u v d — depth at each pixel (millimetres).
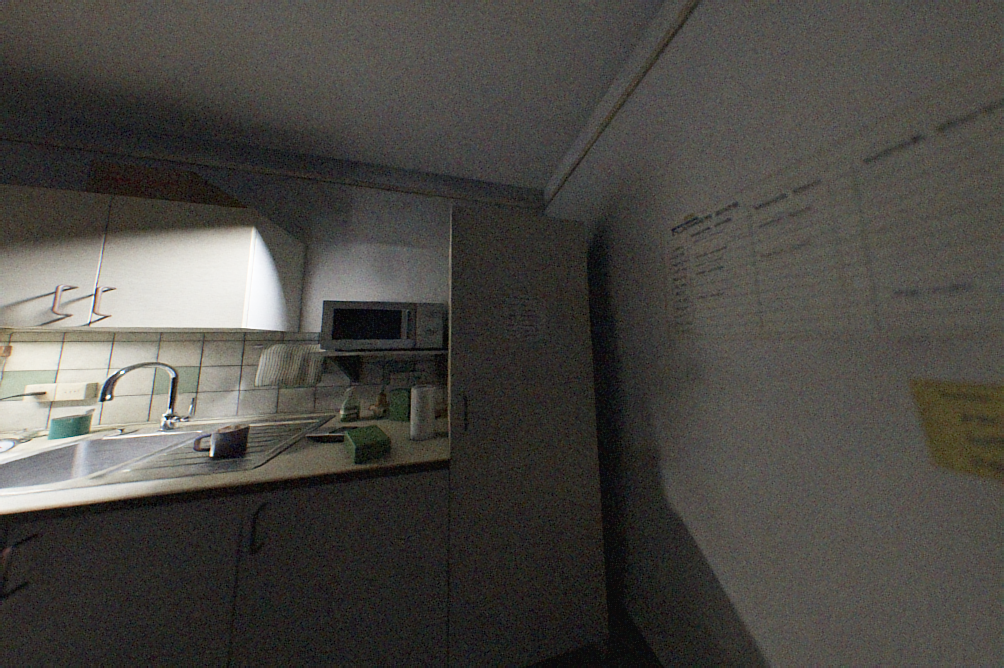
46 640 466
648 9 708
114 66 841
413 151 1225
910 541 320
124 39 767
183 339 1026
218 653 520
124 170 833
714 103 560
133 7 695
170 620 509
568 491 743
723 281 536
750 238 490
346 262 1220
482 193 1440
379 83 903
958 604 290
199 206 829
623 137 848
